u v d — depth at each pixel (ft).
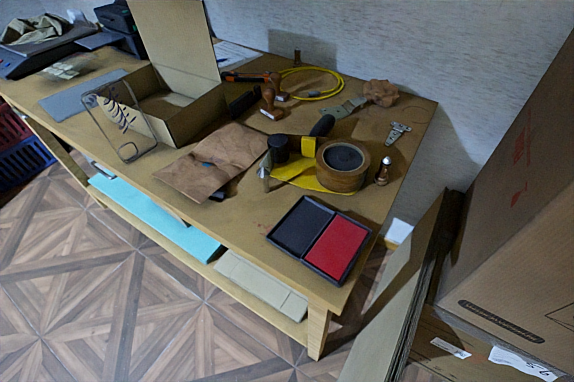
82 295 3.718
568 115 1.237
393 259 3.809
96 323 3.478
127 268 4.038
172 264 4.122
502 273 1.481
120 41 2.826
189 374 3.155
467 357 2.402
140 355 3.259
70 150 5.816
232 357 3.307
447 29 2.104
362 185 1.704
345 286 1.282
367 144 2.021
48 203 4.800
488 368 2.348
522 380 2.191
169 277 3.978
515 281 1.464
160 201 1.638
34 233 4.356
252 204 1.600
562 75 1.503
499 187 1.812
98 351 3.253
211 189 1.588
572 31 1.630
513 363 2.016
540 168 1.309
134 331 3.445
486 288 1.633
